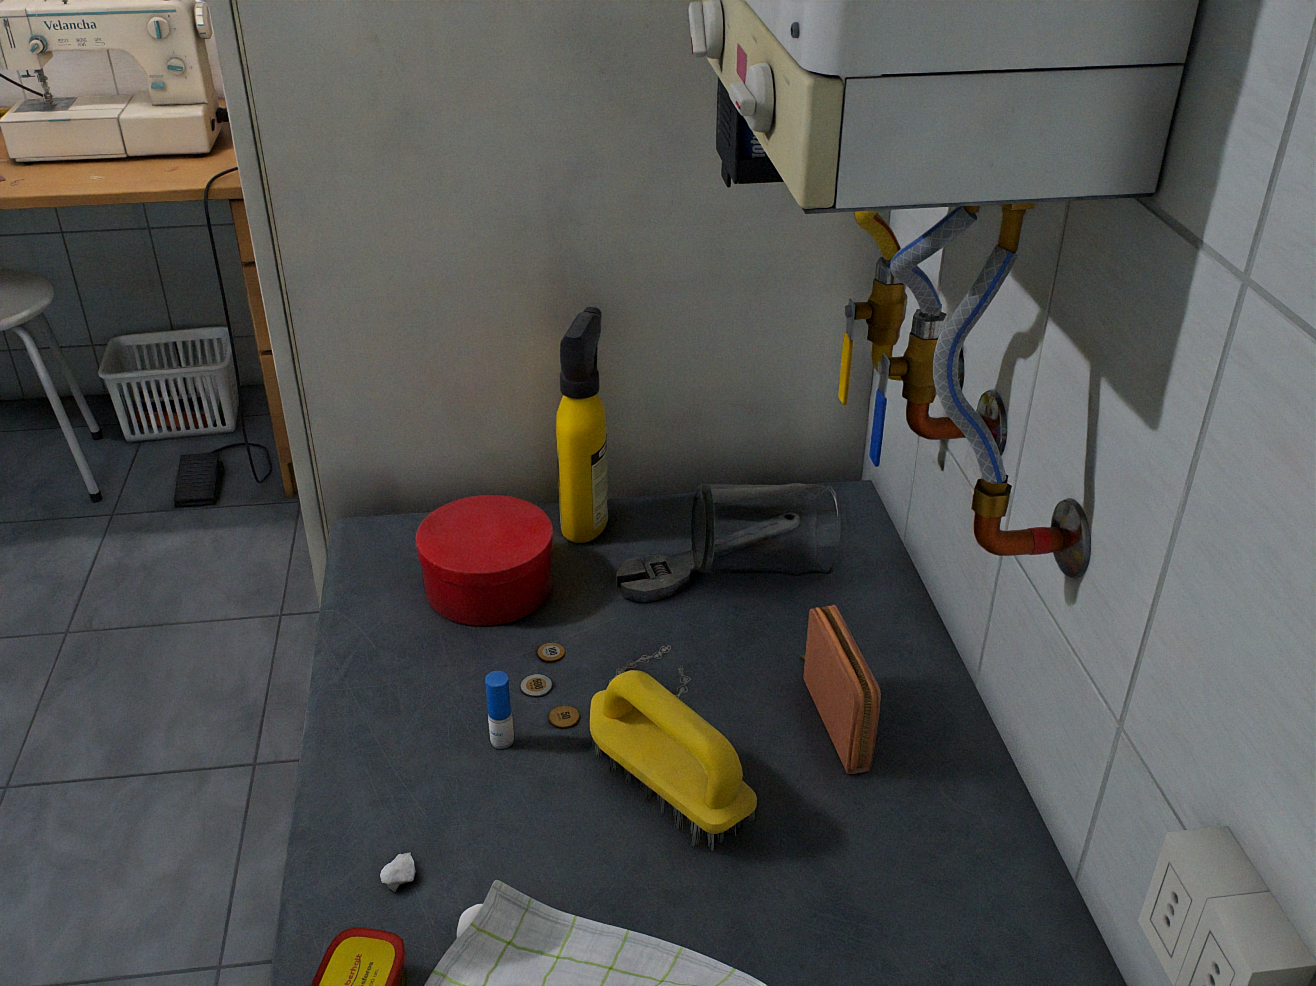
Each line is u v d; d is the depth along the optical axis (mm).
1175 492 713
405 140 1088
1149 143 686
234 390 3173
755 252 1188
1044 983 818
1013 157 680
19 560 2709
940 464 1097
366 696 1042
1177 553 716
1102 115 673
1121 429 770
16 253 3081
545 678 1057
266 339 2662
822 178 672
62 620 2542
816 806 943
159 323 3226
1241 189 629
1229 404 653
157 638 2495
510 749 992
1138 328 740
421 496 1289
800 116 663
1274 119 598
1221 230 649
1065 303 833
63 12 2461
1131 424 757
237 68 1040
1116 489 782
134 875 2014
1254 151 616
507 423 1255
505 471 1285
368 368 1203
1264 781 646
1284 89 589
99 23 2480
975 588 1035
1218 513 671
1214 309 661
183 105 2582
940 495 1103
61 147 2542
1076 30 643
